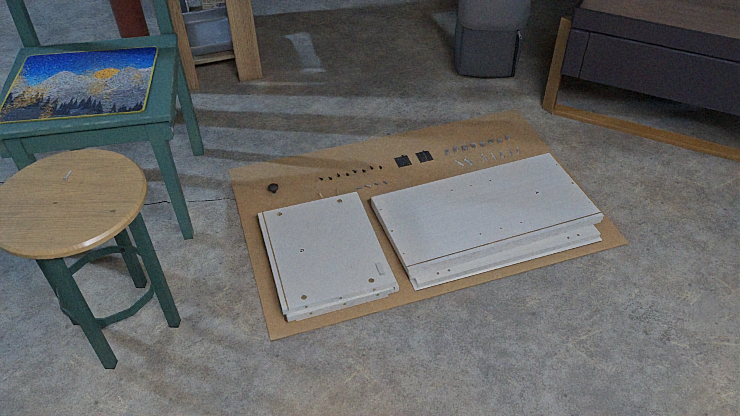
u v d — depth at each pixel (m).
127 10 1.945
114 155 1.405
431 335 1.589
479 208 1.824
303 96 2.350
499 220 1.789
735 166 2.041
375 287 1.629
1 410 1.454
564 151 2.104
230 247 1.810
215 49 2.367
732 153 2.059
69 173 1.356
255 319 1.629
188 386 1.493
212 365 1.533
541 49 2.573
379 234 1.832
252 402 1.462
